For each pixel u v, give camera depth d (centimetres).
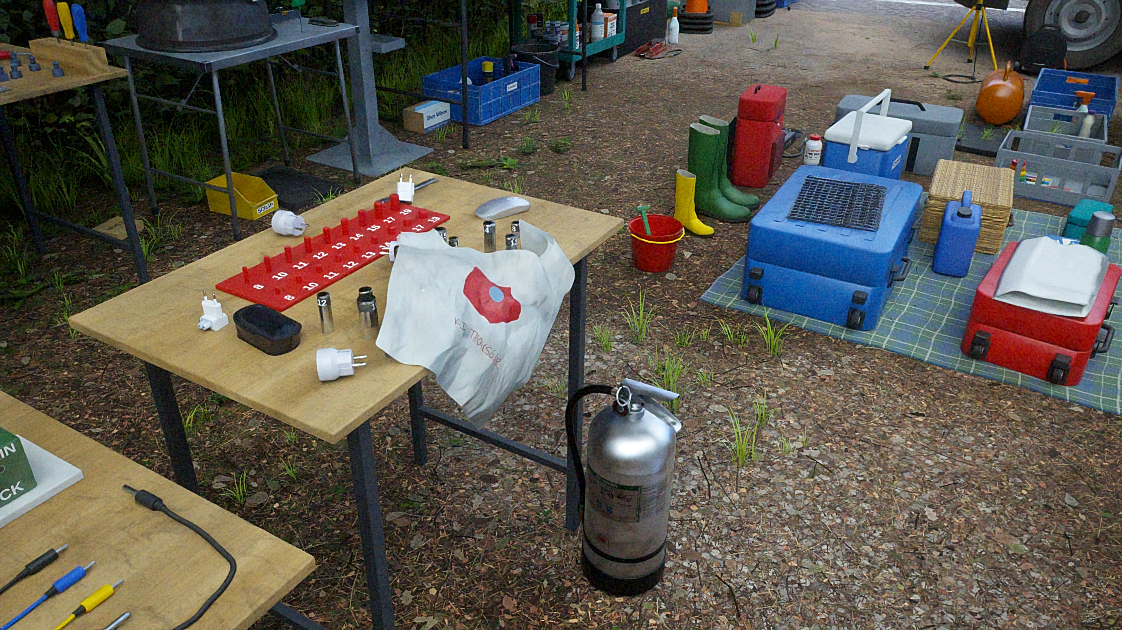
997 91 463.8
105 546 89.3
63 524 92.1
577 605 179.0
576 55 541.2
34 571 85.5
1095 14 572.9
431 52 537.9
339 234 156.4
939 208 354.1
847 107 410.6
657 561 179.6
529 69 490.5
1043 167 376.6
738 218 354.1
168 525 92.1
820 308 282.2
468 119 467.3
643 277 310.6
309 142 433.0
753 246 284.6
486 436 199.9
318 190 373.4
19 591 84.0
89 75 255.3
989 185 338.9
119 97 380.5
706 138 344.8
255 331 121.6
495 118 473.8
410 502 205.7
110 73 258.5
